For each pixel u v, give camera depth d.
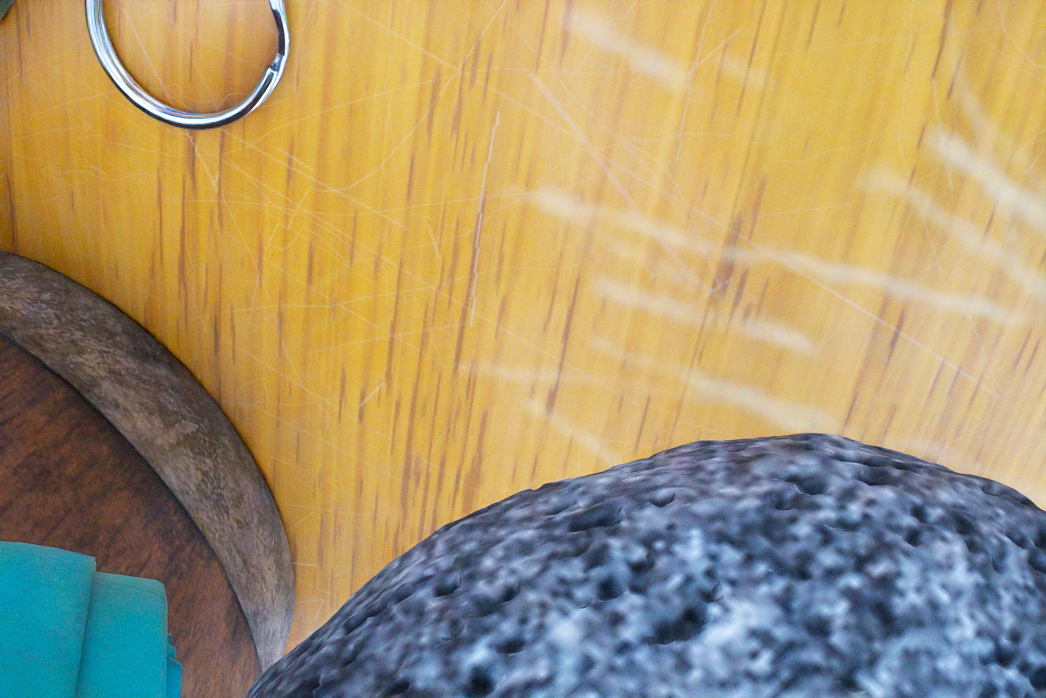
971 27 0.121
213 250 0.167
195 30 0.149
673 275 0.148
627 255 0.148
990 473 0.149
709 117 0.136
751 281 0.145
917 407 0.147
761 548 0.056
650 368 0.156
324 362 0.171
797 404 0.152
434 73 0.143
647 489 0.062
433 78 0.144
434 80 0.144
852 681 0.051
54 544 0.134
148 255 0.171
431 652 0.055
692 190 0.141
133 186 0.165
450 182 0.150
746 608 0.053
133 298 0.176
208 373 0.179
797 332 0.147
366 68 0.145
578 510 0.063
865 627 0.052
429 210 0.153
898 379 0.146
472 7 0.137
